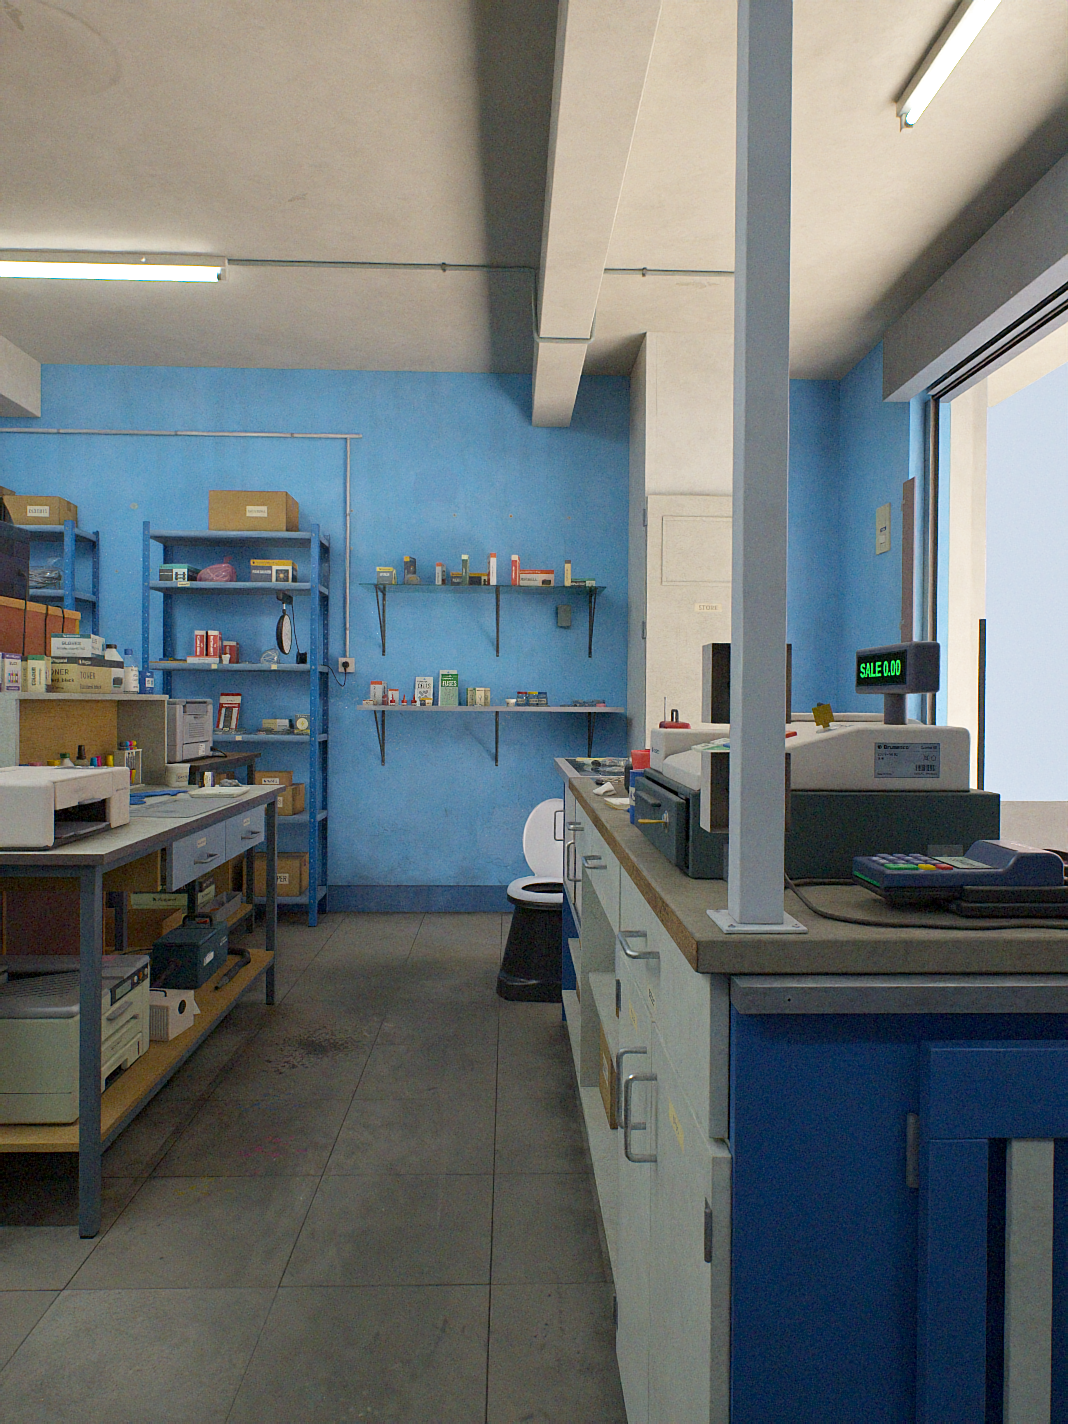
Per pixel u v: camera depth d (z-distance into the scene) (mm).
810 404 4815
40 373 4670
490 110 2642
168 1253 1813
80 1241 1850
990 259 3080
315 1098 2523
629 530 4751
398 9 2259
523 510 4768
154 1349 1546
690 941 778
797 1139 767
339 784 4747
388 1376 1488
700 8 2248
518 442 4764
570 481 4775
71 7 2261
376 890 4758
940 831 1010
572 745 4787
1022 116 2650
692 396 4216
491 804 4775
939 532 3982
